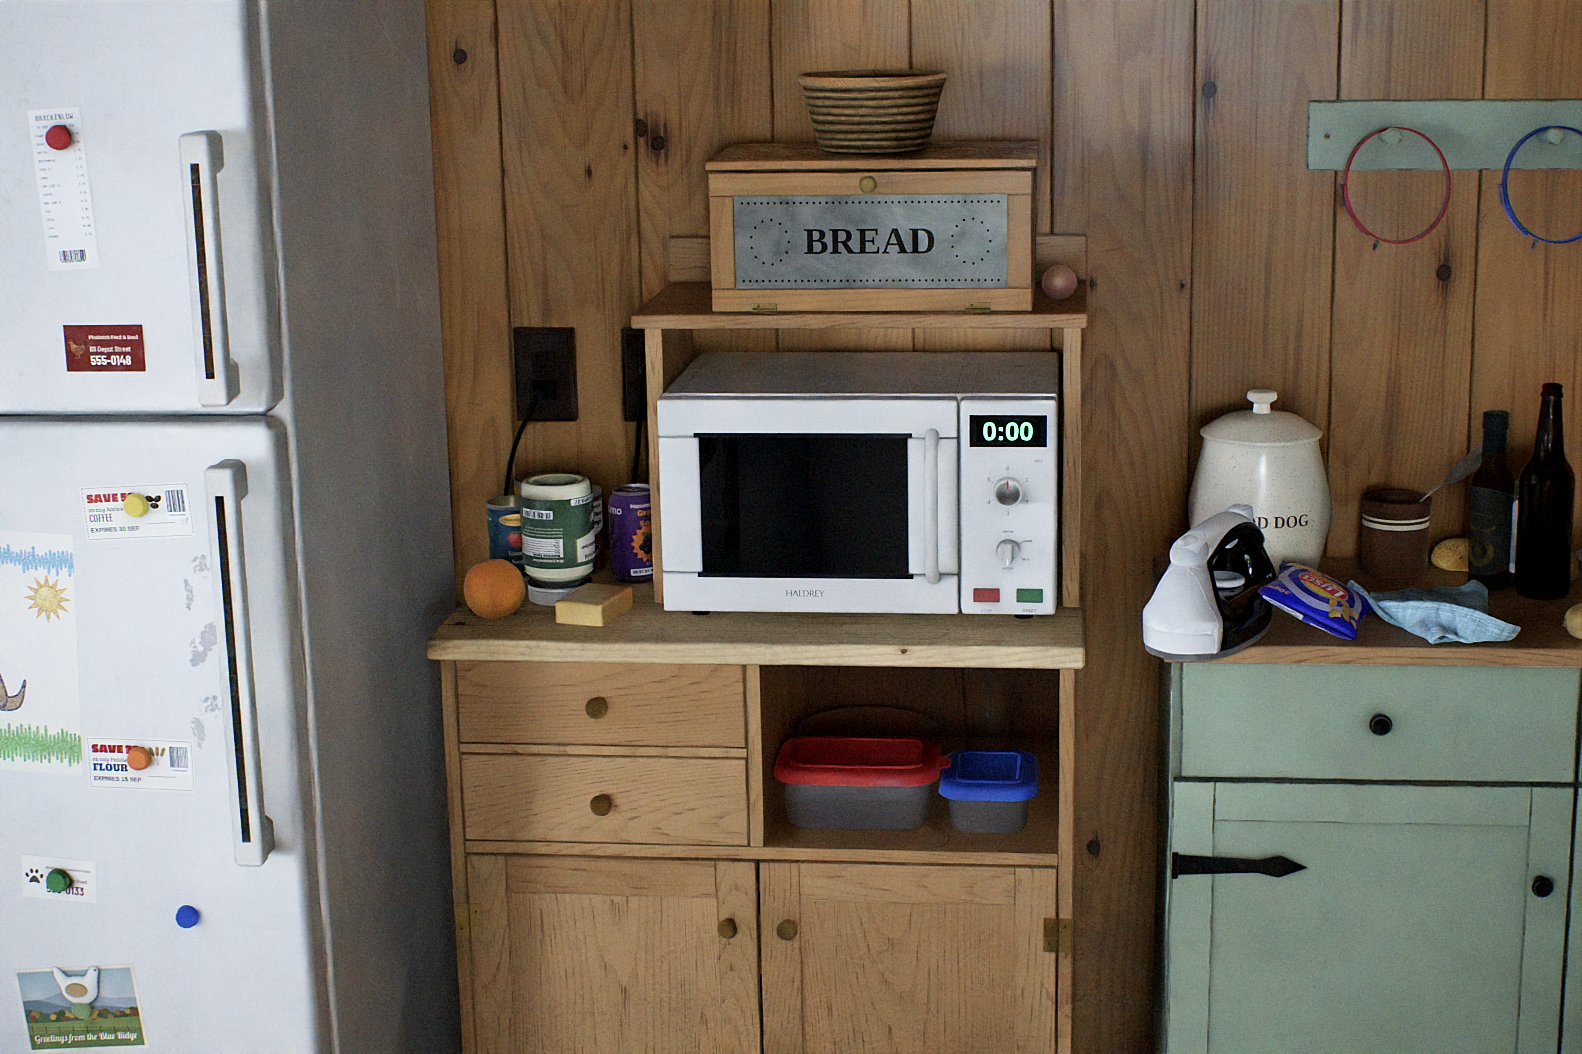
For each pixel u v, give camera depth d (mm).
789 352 3259
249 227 2571
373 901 3011
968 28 3197
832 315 2980
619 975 3064
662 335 3027
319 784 2797
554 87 3276
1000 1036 3026
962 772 3048
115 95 2551
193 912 2760
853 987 3032
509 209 3323
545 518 3070
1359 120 3149
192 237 2524
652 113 3270
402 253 3120
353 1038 2930
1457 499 3271
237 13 2520
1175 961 3005
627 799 3003
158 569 2672
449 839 3377
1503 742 2894
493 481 3417
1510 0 3111
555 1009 3086
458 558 3450
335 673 2851
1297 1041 3018
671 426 2957
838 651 2911
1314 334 3240
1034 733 3386
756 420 2943
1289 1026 3014
